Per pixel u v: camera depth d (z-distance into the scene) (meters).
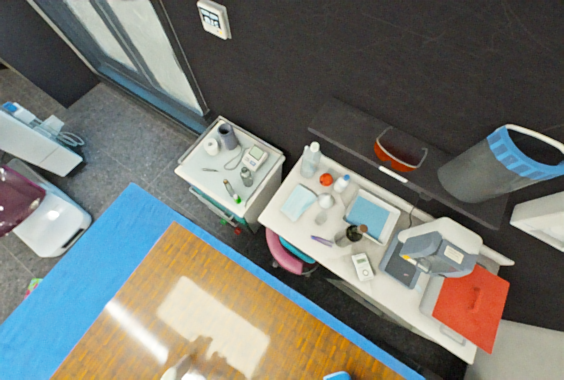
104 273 1.023
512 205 0.707
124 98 2.490
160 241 1.073
